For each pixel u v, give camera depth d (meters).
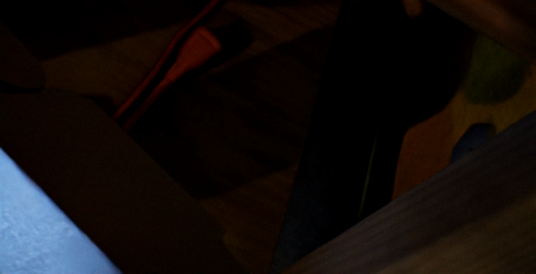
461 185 0.329
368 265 0.370
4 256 0.071
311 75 0.851
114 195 0.077
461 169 0.335
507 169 0.305
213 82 0.795
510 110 0.837
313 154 1.093
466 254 0.326
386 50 1.142
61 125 0.081
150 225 0.077
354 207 1.088
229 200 0.752
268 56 0.836
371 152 1.097
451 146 0.912
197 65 0.772
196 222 0.084
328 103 1.138
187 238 0.080
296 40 0.861
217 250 0.083
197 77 0.789
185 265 0.076
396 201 0.373
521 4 0.195
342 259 0.396
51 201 0.069
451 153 0.883
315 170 1.084
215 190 0.750
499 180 0.307
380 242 0.369
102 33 0.763
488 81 0.903
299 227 1.040
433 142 0.954
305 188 1.066
